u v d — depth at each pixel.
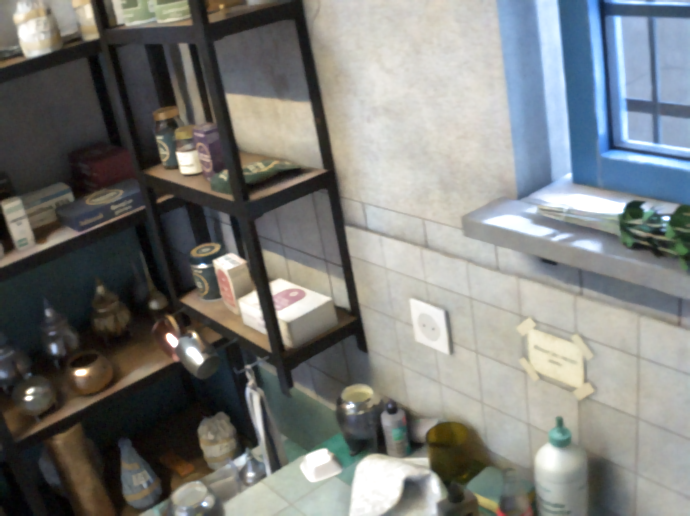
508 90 1.009
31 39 1.494
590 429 1.110
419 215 1.253
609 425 1.075
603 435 1.093
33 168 1.918
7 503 1.982
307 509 1.334
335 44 1.247
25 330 1.997
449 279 1.236
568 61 1.005
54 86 1.903
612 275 0.877
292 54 1.351
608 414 1.069
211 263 1.654
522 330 1.140
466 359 1.282
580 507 1.084
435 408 1.412
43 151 1.924
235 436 2.051
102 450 2.218
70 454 1.790
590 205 1.004
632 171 0.994
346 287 1.504
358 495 1.289
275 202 1.325
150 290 2.037
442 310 1.271
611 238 0.907
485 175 1.100
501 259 1.142
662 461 1.018
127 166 1.836
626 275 0.861
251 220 1.303
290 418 1.979
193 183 1.470
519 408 1.222
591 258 0.893
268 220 1.656
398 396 1.498
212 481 1.902
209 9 1.247
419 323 1.331
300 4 1.265
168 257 1.713
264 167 1.372
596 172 1.042
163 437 2.231
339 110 1.309
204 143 1.412
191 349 1.597
